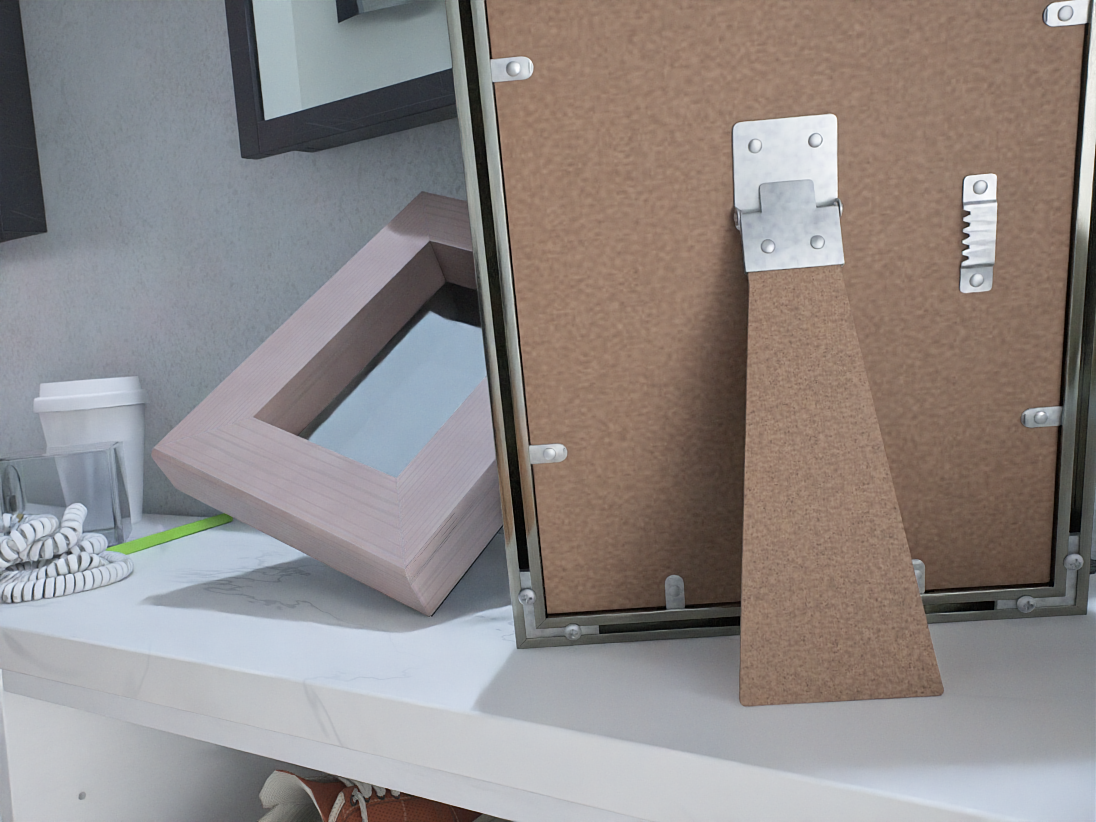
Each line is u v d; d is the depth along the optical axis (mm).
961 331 422
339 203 820
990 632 441
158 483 998
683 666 427
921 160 402
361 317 659
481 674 437
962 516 446
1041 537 448
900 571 380
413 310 695
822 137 400
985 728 343
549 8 389
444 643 486
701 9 388
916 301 419
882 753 329
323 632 523
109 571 681
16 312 1115
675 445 439
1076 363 422
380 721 423
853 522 384
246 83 775
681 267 417
